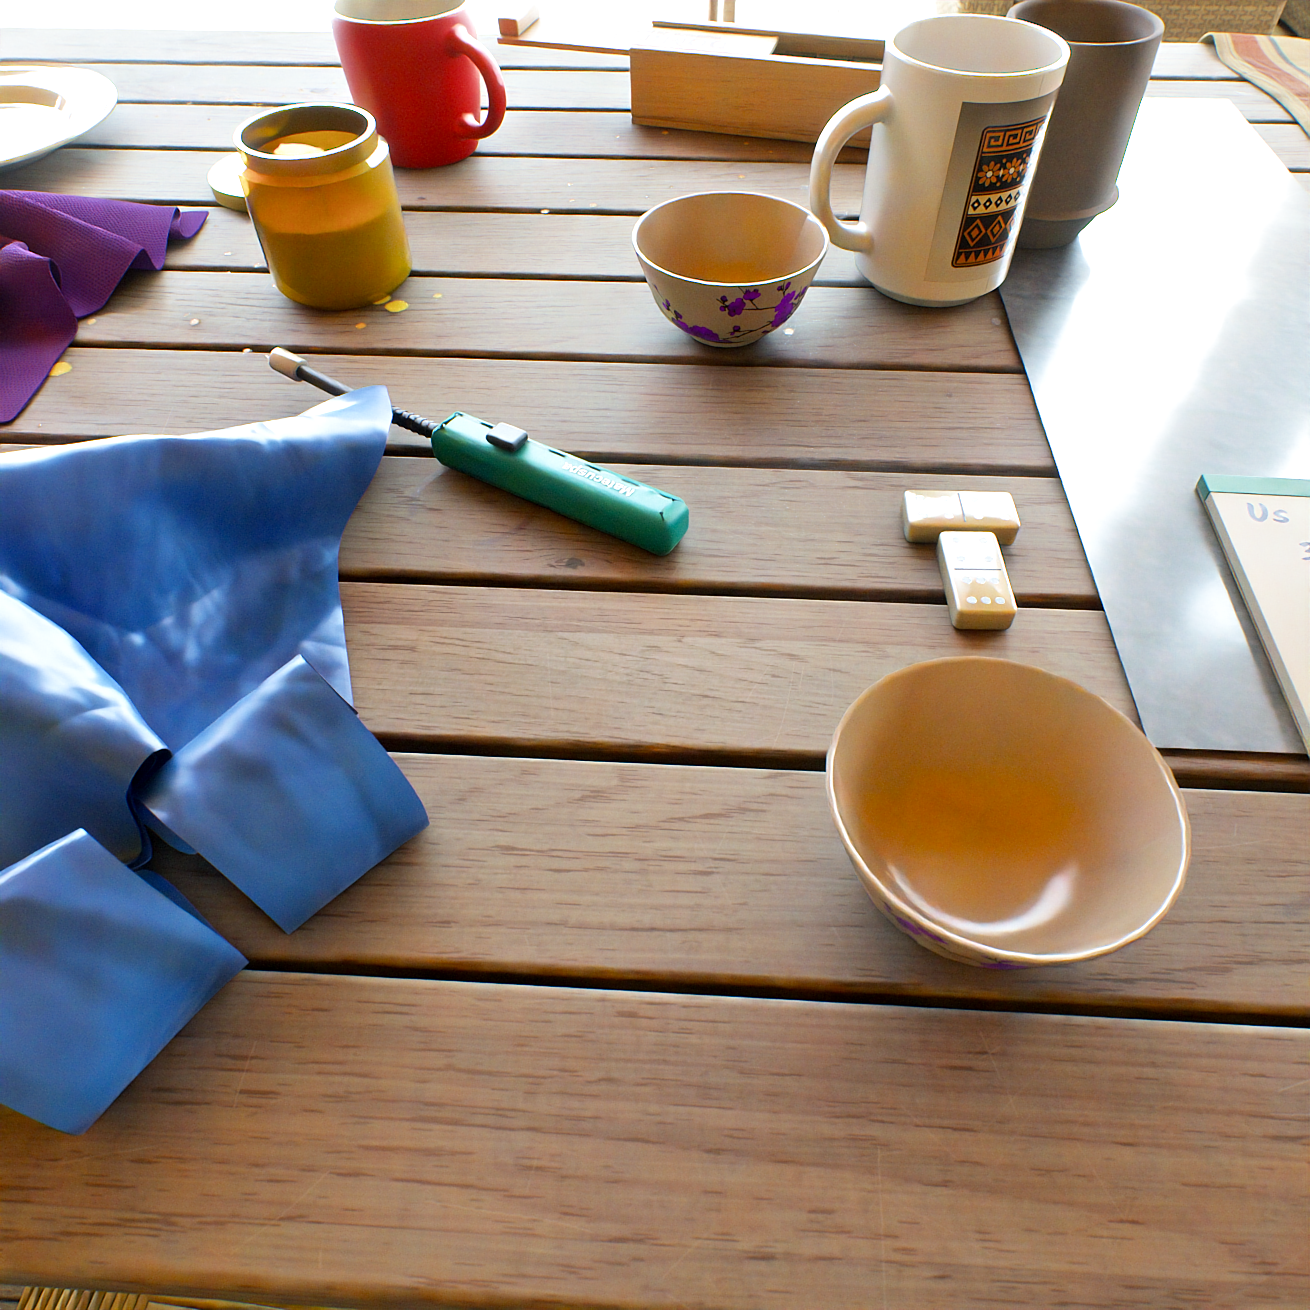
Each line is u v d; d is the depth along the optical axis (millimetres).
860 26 3036
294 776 272
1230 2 2243
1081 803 296
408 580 398
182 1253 238
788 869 307
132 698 346
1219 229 580
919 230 489
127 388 481
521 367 491
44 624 292
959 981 283
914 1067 266
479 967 288
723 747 338
